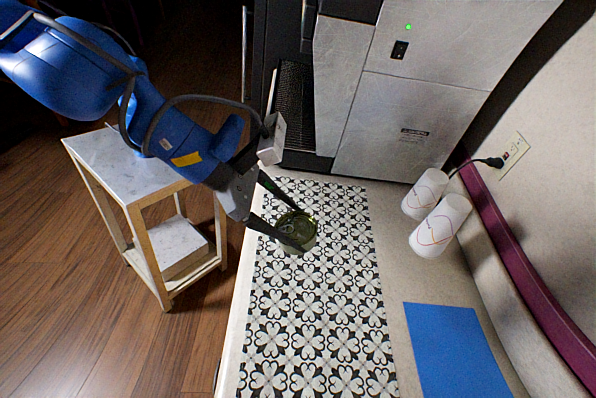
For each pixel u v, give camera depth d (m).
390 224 0.929
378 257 0.839
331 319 0.701
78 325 1.453
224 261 1.654
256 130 1.853
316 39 0.712
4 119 2.242
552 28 0.787
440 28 0.695
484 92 0.803
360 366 0.645
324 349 0.655
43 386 1.323
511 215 0.792
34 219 1.773
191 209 1.985
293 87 1.326
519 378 0.694
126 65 0.365
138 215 1.011
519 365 0.690
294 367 0.623
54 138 2.202
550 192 0.700
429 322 0.736
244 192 0.467
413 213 0.854
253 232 0.826
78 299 1.523
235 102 0.377
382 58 0.742
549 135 0.725
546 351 0.640
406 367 0.661
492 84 0.788
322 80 0.782
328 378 0.620
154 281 1.293
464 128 0.881
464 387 0.655
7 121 2.234
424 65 0.753
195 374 1.385
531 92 0.791
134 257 1.544
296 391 0.596
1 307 1.486
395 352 0.677
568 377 0.616
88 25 0.357
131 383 1.337
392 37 0.708
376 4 0.662
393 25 0.690
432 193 0.799
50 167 2.028
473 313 0.773
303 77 1.403
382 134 0.898
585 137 0.659
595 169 0.634
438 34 0.704
